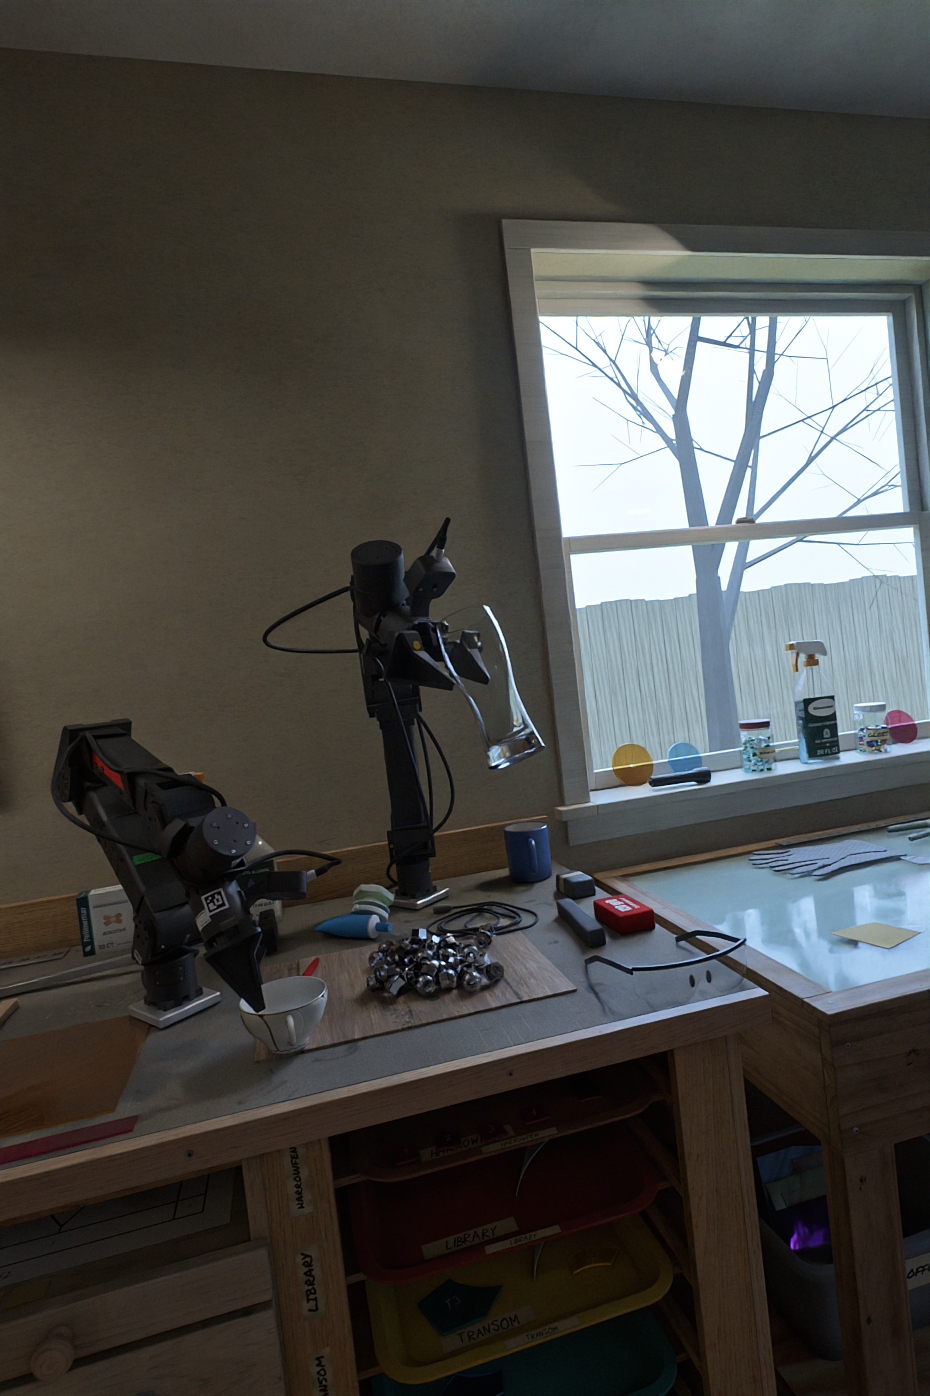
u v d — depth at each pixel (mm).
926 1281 1111
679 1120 851
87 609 1311
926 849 1437
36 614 1292
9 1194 648
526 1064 759
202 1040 870
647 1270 895
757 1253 872
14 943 1265
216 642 1363
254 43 1316
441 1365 788
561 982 907
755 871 1421
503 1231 843
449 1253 821
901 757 1675
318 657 1406
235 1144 692
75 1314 683
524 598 1502
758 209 1617
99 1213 818
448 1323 853
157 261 1332
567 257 1530
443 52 1380
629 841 1563
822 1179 1309
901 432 1873
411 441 1444
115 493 1319
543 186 1501
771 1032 956
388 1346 818
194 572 1352
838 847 1468
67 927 1284
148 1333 698
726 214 1599
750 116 1610
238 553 1370
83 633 1310
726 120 1596
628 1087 897
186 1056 835
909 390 1874
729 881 1379
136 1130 700
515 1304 873
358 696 1425
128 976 1110
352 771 1424
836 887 1281
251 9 1251
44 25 1239
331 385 1406
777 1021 941
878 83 1588
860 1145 856
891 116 1695
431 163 1446
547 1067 764
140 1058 843
